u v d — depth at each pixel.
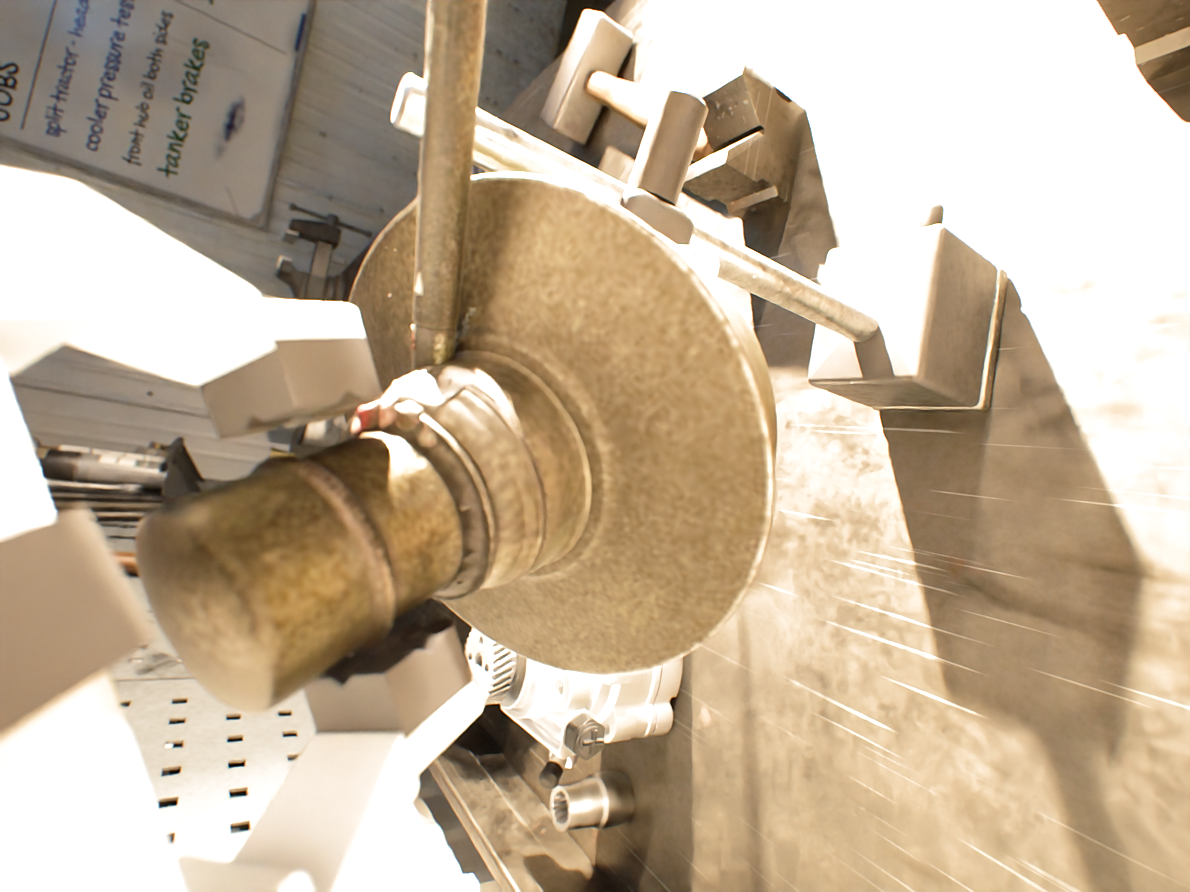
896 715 0.249
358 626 0.078
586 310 0.102
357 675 0.080
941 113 0.284
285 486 0.076
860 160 0.317
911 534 0.258
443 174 0.094
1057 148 0.240
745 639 0.320
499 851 0.378
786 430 0.324
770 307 0.351
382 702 0.079
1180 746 0.181
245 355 0.076
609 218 0.098
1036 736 0.209
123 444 2.010
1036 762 0.208
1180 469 0.192
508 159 0.143
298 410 0.078
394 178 2.462
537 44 2.785
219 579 0.066
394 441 0.092
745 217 0.381
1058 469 0.219
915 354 0.214
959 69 0.281
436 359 0.108
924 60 0.297
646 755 0.365
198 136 2.064
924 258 0.218
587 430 0.105
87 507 1.002
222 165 2.106
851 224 0.315
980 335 0.234
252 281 2.199
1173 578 0.189
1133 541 0.198
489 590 0.137
